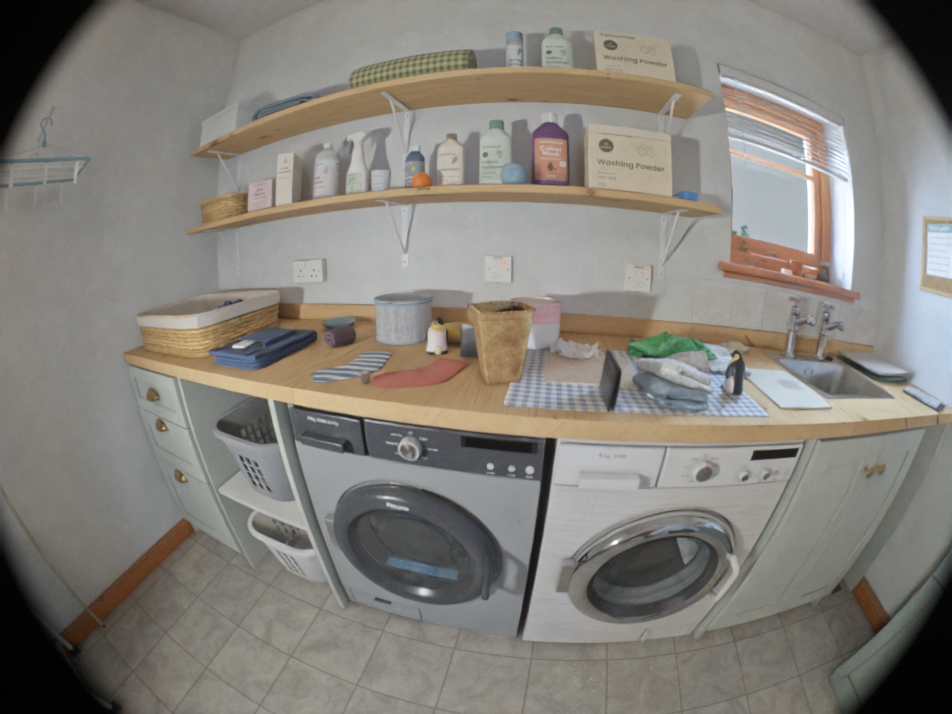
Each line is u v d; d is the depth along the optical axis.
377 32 0.950
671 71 0.695
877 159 0.634
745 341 1.031
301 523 0.885
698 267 1.022
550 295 1.149
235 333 0.961
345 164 1.137
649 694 0.614
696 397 0.607
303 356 0.885
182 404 0.841
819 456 0.512
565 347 0.944
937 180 0.331
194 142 1.025
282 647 0.752
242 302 0.970
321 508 0.863
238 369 0.774
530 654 0.850
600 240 1.067
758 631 0.696
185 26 0.634
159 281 1.030
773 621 0.705
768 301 0.983
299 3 0.868
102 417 0.744
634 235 1.040
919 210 0.471
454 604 0.892
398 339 0.991
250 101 1.107
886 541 0.526
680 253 1.024
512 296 1.173
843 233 0.870
